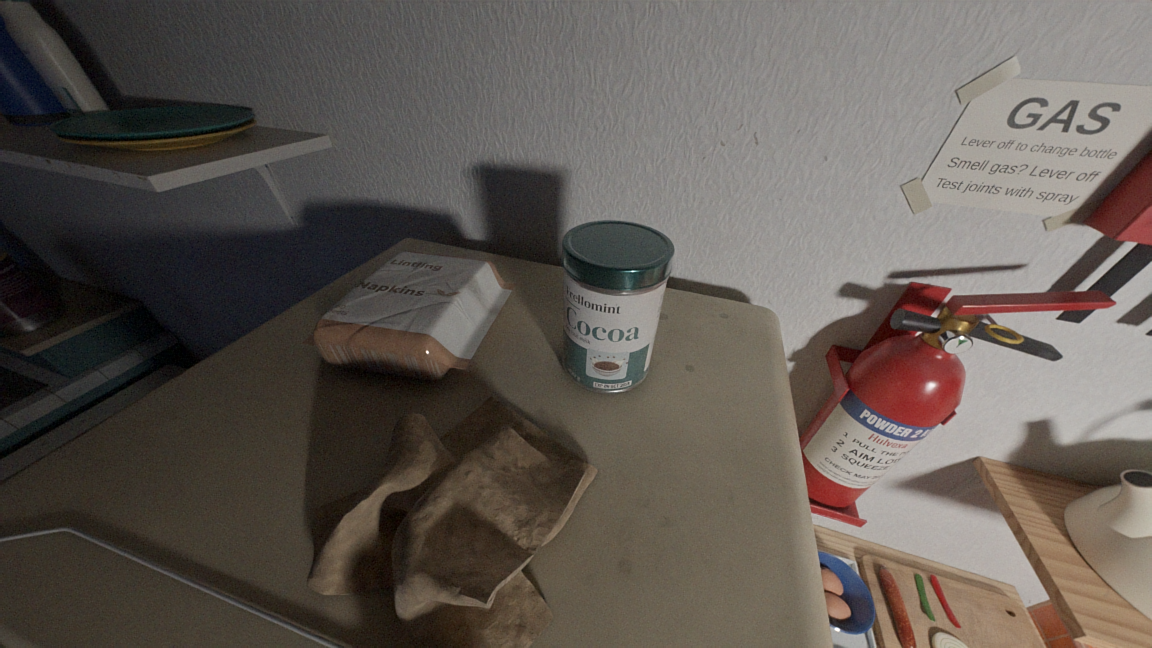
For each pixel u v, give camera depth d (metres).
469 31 0.447
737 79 0.396
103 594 0.220
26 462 0.940
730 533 0.260
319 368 0.369
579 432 0.321
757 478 0.294
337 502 0.263
